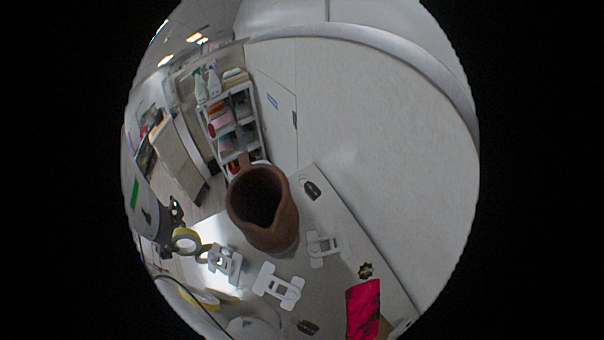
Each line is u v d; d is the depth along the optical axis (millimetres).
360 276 217
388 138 174
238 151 1177
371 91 171
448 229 62
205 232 277
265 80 646
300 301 192
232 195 185
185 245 228
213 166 1554
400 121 142
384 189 211
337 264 249
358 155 255
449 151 69
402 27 177
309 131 414
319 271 242
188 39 1971
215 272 209
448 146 69
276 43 377
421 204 130
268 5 805
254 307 170
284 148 746
